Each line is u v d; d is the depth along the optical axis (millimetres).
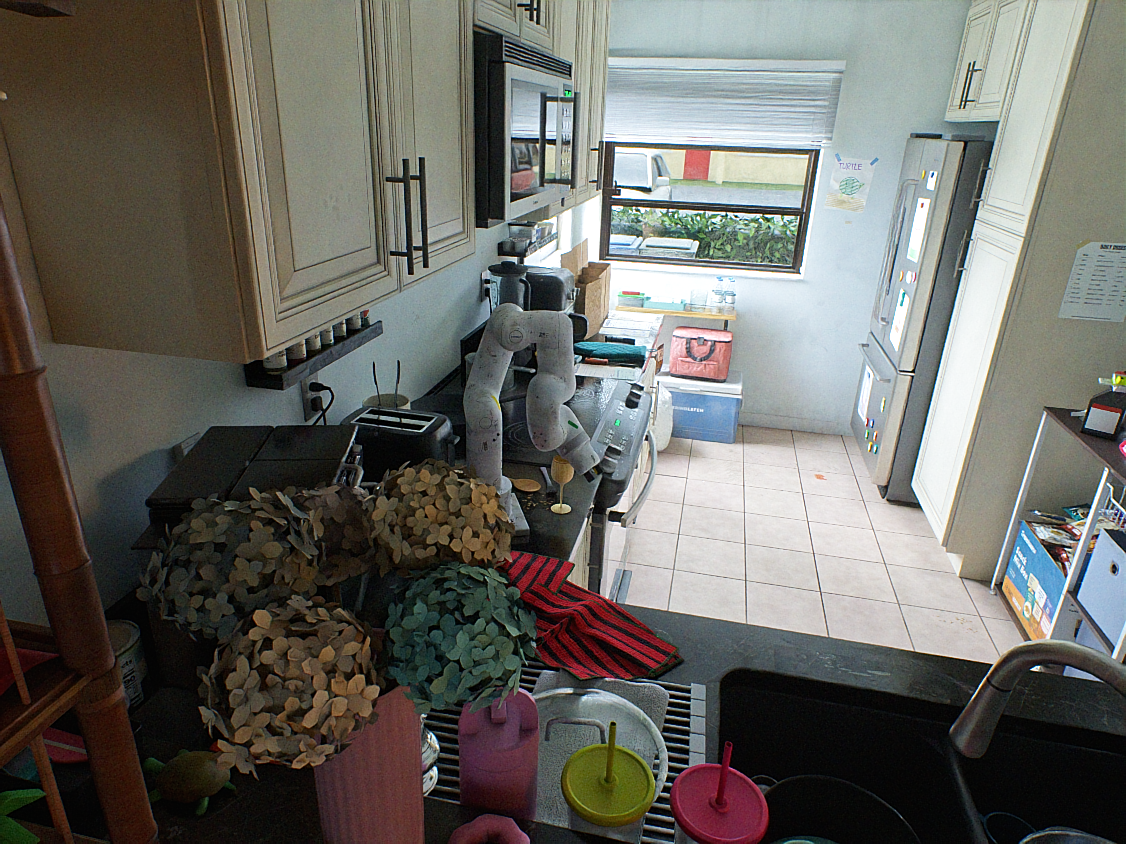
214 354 1002
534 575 1493
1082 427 2543
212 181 910
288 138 1000
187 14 842
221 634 550
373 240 1283
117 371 1174
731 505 3738
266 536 547
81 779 834
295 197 1031
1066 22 2550
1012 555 2968
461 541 607
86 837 747
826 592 3065
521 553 1577
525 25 1998
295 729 478
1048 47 2675
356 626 522
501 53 1632
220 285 961
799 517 3646
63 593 584
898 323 3626
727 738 1316
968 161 3168
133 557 1253
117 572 1222
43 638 624
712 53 4039
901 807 1281
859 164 4077
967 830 1076
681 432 4501
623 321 3469
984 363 2940
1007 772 1225
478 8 1633
